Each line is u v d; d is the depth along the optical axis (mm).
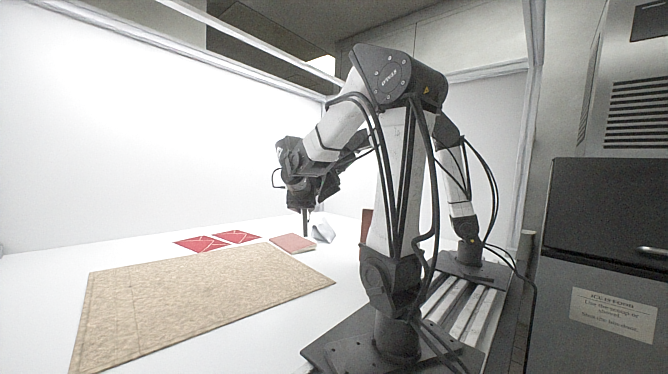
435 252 245
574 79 1524
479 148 1055
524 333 1619
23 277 586
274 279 642
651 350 822
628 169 933
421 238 267
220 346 406
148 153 933
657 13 934
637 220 863
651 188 877
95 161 825
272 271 689
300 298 566
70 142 777
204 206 1110
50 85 734
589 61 1356
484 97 1037
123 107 865
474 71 1033
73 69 766
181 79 990
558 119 1577
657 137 941
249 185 1271
